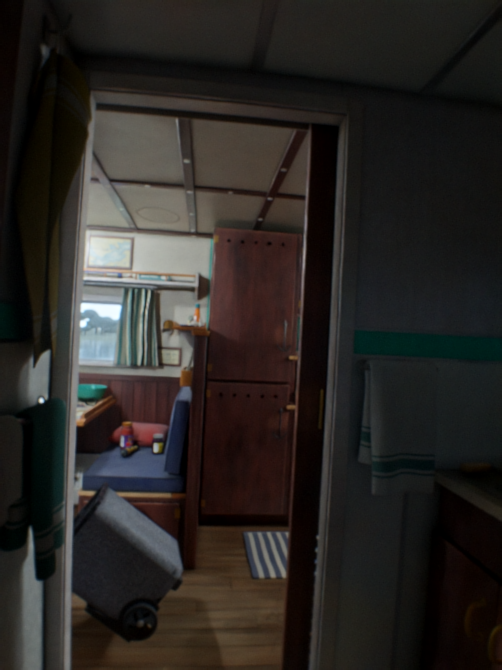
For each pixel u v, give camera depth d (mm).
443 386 1289
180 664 1536
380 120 1267
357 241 1246
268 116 1283
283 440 2798
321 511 1294
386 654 1273
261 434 2783
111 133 1652
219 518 2845
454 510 1199
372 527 1267
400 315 1274
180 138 1649
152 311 3145
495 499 1024
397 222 1272
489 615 990
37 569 880
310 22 1015
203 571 2210
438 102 1287
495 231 1306
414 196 1278
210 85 1200
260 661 1575
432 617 1233
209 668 1524
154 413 3195
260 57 1154
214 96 1202
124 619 1542
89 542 1582
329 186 1330
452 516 1207
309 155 1327
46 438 914
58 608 1159
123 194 2378
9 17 256
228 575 2184
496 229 1307
